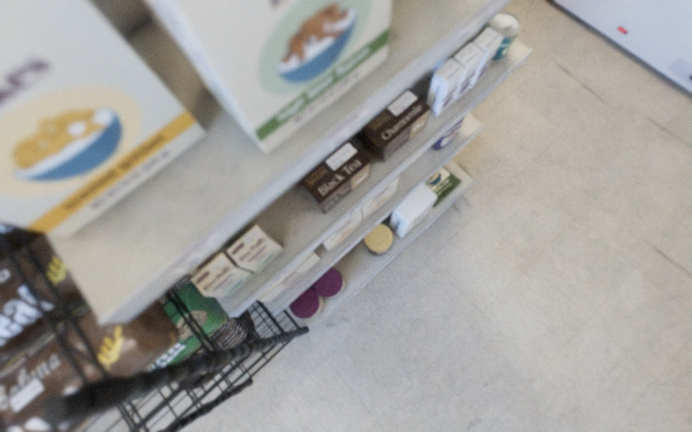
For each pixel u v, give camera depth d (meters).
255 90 0.299
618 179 1.534
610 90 1.661
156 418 1.365
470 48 0.671
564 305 1.397
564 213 1.504
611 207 1.500
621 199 1.507
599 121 1.618
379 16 0.341
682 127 1.586
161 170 0.389
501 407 1.307
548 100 1.665
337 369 1.378
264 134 0.357
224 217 0.364
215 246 0.391
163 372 0.411
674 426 1.258
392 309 1.431
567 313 1.388
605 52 1.723
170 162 0.391
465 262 1.469
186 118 0.360
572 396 1.304
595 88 1.669
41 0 0.211
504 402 1.312
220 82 0.273
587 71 1.698
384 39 0.378
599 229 1.476
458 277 1.453
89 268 0.361
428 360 1.368
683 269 1.410
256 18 0.245
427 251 1.491
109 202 0.374
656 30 1.529
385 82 0.405
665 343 1.337
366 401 1.339
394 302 1.439
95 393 0.307
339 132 0.398
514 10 1.827
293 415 1.340
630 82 1.667
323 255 1.031
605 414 1.282
